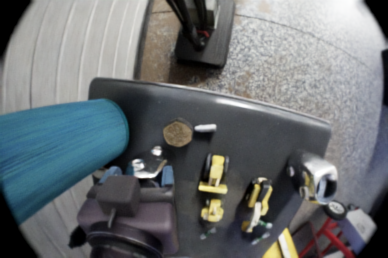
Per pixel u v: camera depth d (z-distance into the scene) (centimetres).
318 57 62.2
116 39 54.3
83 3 28.7
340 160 71.0
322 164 17.0
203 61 67.5
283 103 71.5
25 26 12.3
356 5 40.6
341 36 54.4
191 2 46.4
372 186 67.3
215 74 73.8
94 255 5.9
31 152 7.8
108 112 22.0
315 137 23.7
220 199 28.8
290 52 65.1
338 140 69.1
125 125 25.3
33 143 8.4
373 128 60.4
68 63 33.5
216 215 25.8
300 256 75.9
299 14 58.2
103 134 19.4
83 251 37.4
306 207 81.3
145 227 9.4
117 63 60.3
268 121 24.6
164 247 10.2
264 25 64.1
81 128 15.9
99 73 50.3
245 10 63.7
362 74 55.9
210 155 25.9
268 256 50.0
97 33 41.9
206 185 25.8
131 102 27.4
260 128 25.1
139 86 27.2
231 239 31.4
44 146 10.0
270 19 62.7
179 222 32.0
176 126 23.8
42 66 23.6
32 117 9.2
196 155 27.6
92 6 33.3
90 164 16.8
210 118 26.0
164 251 10.4
